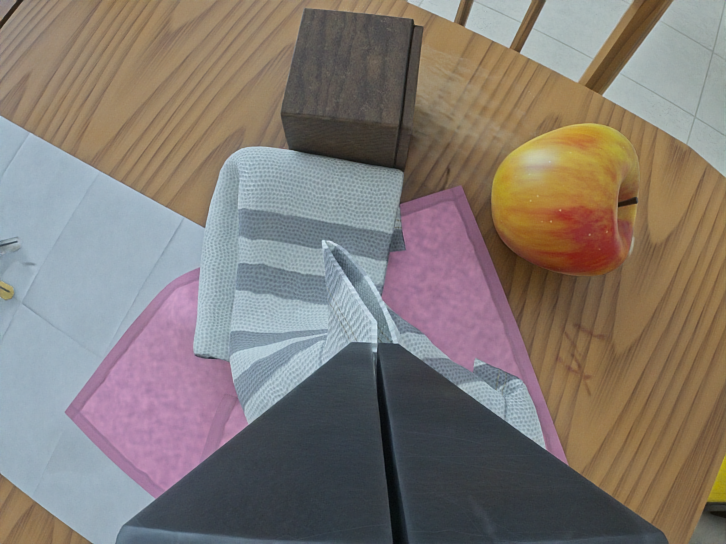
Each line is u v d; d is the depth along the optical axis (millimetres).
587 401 284
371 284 160
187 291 283
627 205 259
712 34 1230
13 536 257
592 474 276
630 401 284
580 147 235
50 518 261
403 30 257
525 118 318
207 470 60
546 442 277
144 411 274
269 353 233
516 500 56
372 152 273
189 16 327
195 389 276
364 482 59
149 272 291
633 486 275
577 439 280
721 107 1181
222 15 328
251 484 57
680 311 296
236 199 287
